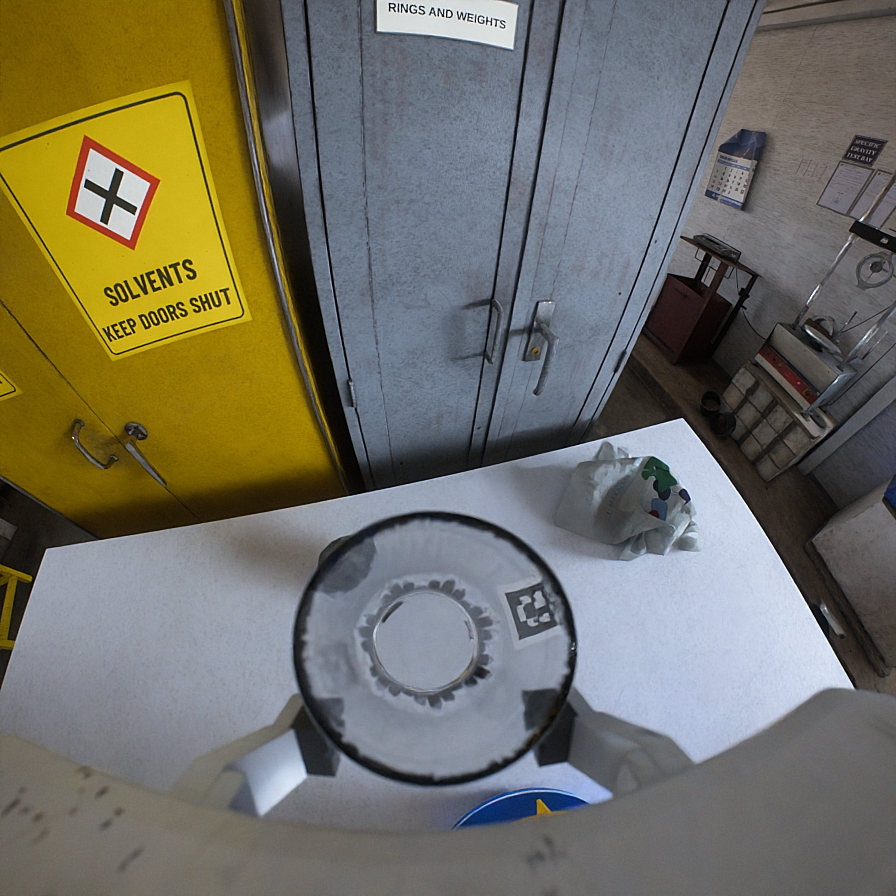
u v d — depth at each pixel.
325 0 0.129
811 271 1.313
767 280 1.669
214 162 0.212
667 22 0.165
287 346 0.427
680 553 0.521
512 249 0.402
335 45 0.162
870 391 1.116
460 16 0.162
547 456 0.656
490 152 0.290
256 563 0.467
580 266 0.448
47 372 0.272
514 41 0.187
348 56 0.174
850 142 0.777
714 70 0.203
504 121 0.261
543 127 0.270
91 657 0.292
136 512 0.577
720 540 0.537
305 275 0.499
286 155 0.331
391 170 0.285
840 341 1.251
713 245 1.639
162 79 0.133
